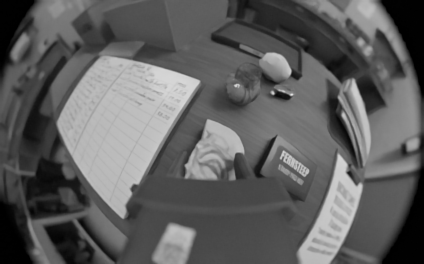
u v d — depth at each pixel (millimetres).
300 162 156
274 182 65
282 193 56
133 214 59
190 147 182
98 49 292
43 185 248
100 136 169
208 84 216
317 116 201
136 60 244
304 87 224
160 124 175
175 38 213
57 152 895
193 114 197
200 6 188
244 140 185
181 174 109
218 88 213
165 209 51
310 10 443
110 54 262
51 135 745
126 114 181
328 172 164
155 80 201
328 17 391
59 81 252
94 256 403
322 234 119
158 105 185
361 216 383
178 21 182
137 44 264
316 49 1041
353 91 137
